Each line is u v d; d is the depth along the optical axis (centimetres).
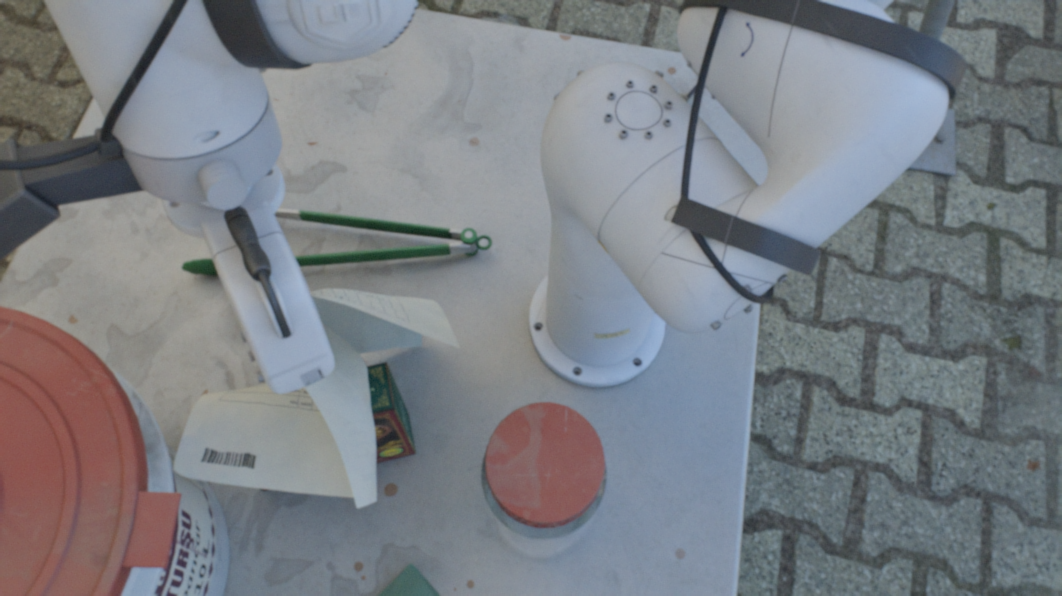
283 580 67.5
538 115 86.8
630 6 197.7
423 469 71.4
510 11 196.2
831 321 166.1
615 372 74.3
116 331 75.8
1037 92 190.7
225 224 42.7
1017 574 147.1
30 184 38.5
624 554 69.0
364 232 80.6
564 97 50.9
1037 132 186.1
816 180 43.1
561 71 89.2
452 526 69.5
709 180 46.9
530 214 82.0
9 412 48.4
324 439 59.2
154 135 37.9
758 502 151.0
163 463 52.2
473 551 68.8
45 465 47.3
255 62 35.8
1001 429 157.9
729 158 48.9
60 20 34.2
